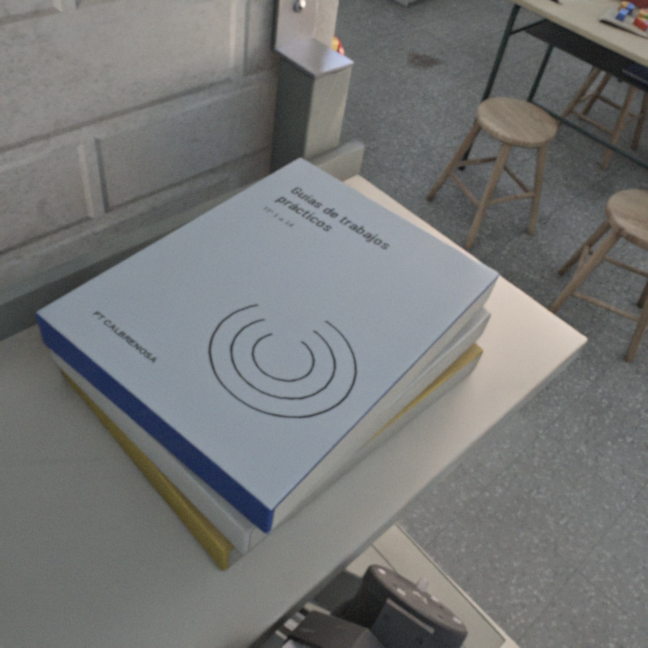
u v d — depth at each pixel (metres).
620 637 1.617
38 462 0.361
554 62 3.782
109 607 0.316
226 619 0.320
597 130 3.313
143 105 0.454
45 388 0.393
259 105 0.533
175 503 0.341
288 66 0.497
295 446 0.303
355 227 0.415
